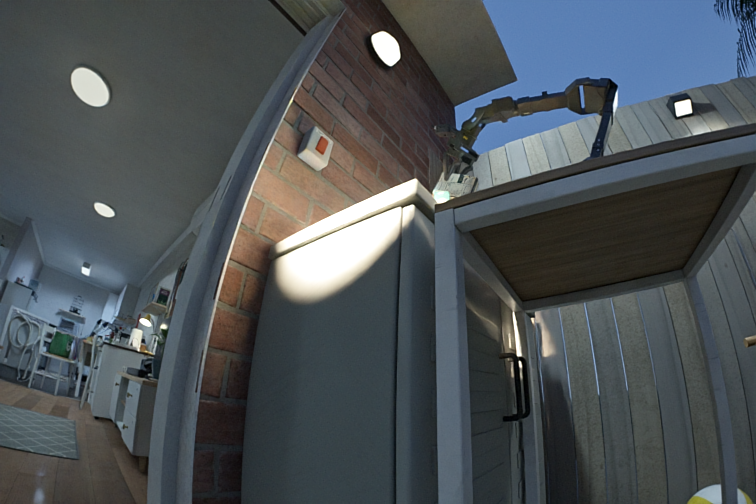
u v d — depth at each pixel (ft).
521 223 1.425
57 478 1.640
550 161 4.444
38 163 5.373
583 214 1.349
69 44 2.976
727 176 1.021
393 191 1.445
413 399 1.045
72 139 5.173
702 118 3.347
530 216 1.371
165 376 1.440
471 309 1.740
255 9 3.938
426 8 5.069
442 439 0.930
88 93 4.003
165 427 1.231
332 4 3.474
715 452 2.072
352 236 1.527
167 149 6.559
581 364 3.190
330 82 2.975
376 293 1.286
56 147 5.165
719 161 0.844
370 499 0.921
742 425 2.019
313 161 2.439
